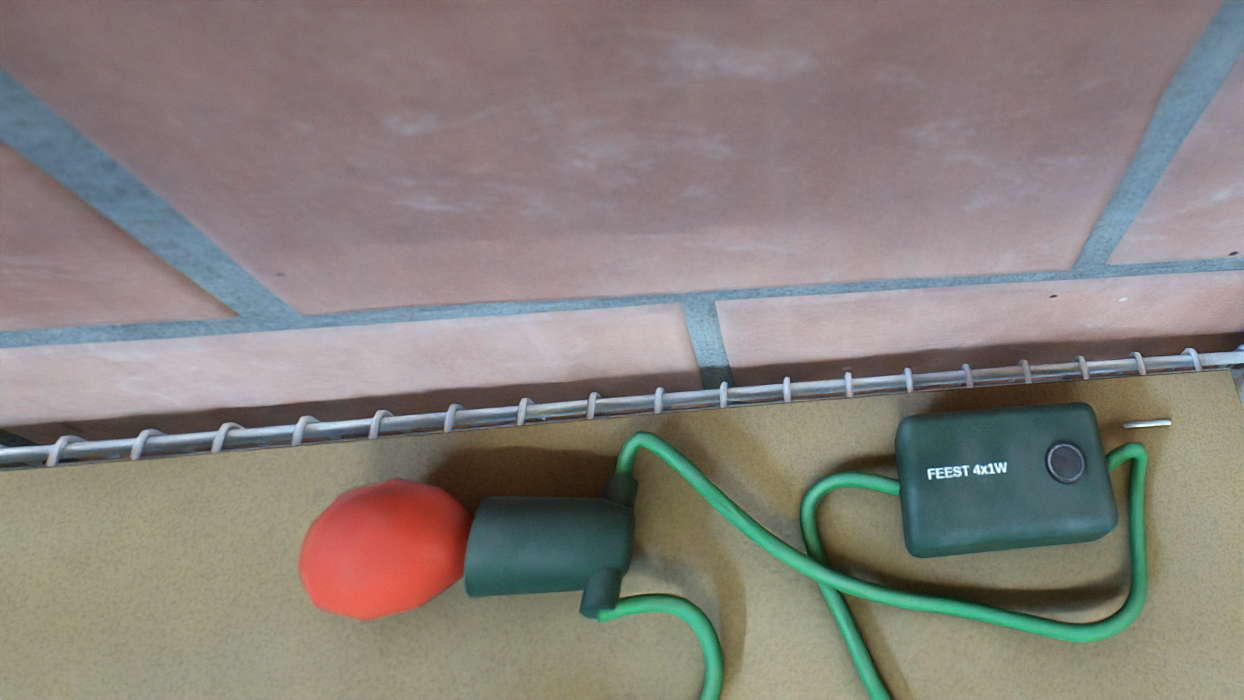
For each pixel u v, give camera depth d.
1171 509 0.355
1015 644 0.323
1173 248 0.336
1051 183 0.281
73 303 0.279
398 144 0.227
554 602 0.315
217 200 0.239
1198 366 0.394
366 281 0.285
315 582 0.279
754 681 0.309
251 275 0.278
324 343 0.321
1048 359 0.430
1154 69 0.236
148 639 0.299
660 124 0.231
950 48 0.218
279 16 0.187
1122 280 0.360
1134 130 0.260
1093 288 0.361
